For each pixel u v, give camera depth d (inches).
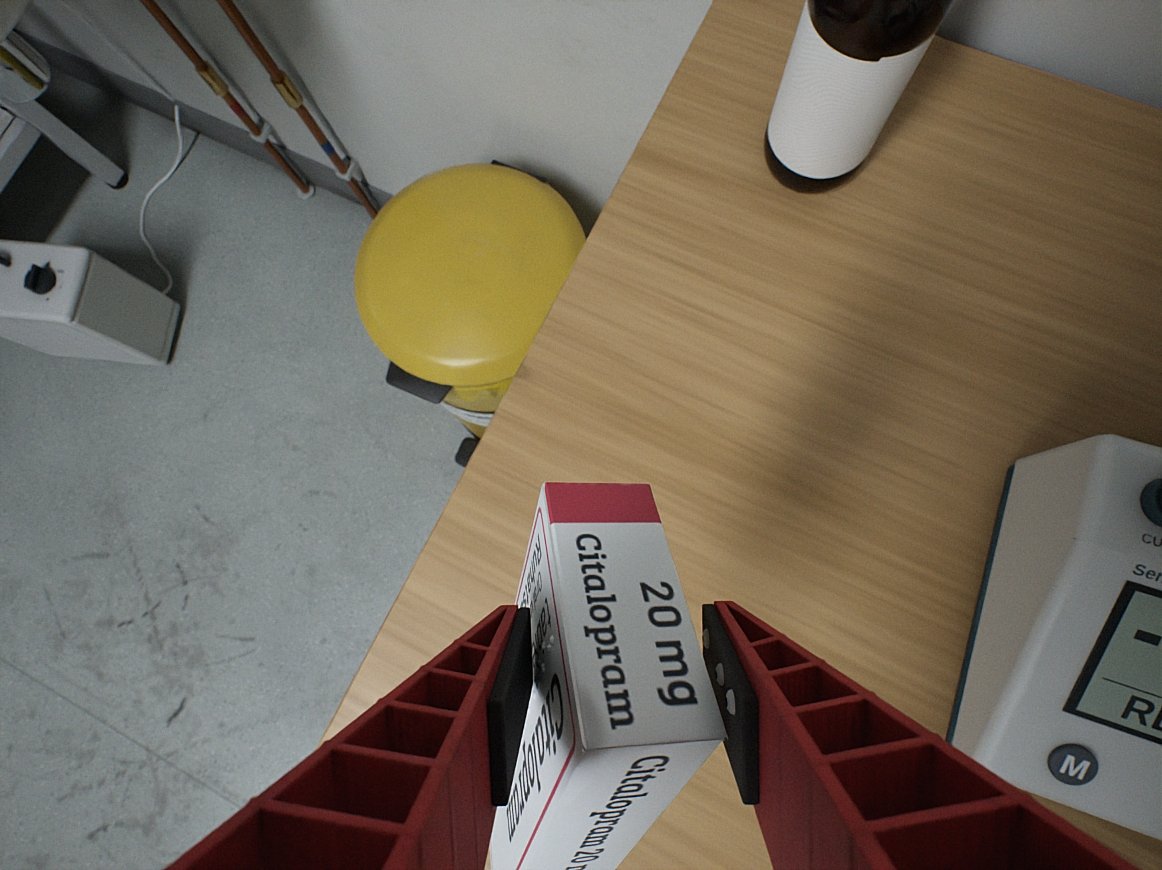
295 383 47.37
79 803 42.90
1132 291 14.69
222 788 42.35
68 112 53.47
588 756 3.31
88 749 43.52
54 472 47.52
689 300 15.48
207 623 44.50
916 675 13.53
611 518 4.32
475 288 28.04
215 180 51.18
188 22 36.15
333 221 49.67
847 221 15.55
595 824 4.14
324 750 2.57
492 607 14.47
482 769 3.05
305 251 49.37
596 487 4.49
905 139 15.83
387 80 31.88
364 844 2.09
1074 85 15.74
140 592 45.29
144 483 46.81
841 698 2.87
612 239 15.94
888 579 13.93
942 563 13.90
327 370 47.37
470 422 37.41
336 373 47.27
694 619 14.08
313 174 48.28
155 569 45.52
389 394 46.64
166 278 49.86
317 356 47.64
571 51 24.03
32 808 43.08
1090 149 15.41
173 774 42.77
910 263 15.23
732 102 16.39
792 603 13.99
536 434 15.15
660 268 15.70
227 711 43.26
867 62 11.62
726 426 14.83
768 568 14.16
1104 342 14.53
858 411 14.66
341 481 45.68
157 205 51.15
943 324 14.89
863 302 15.14
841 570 14.04
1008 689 11.49
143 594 45.25
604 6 21.40
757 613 14.00
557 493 4.38
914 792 2.49
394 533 44.67
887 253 15.32
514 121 29.95
